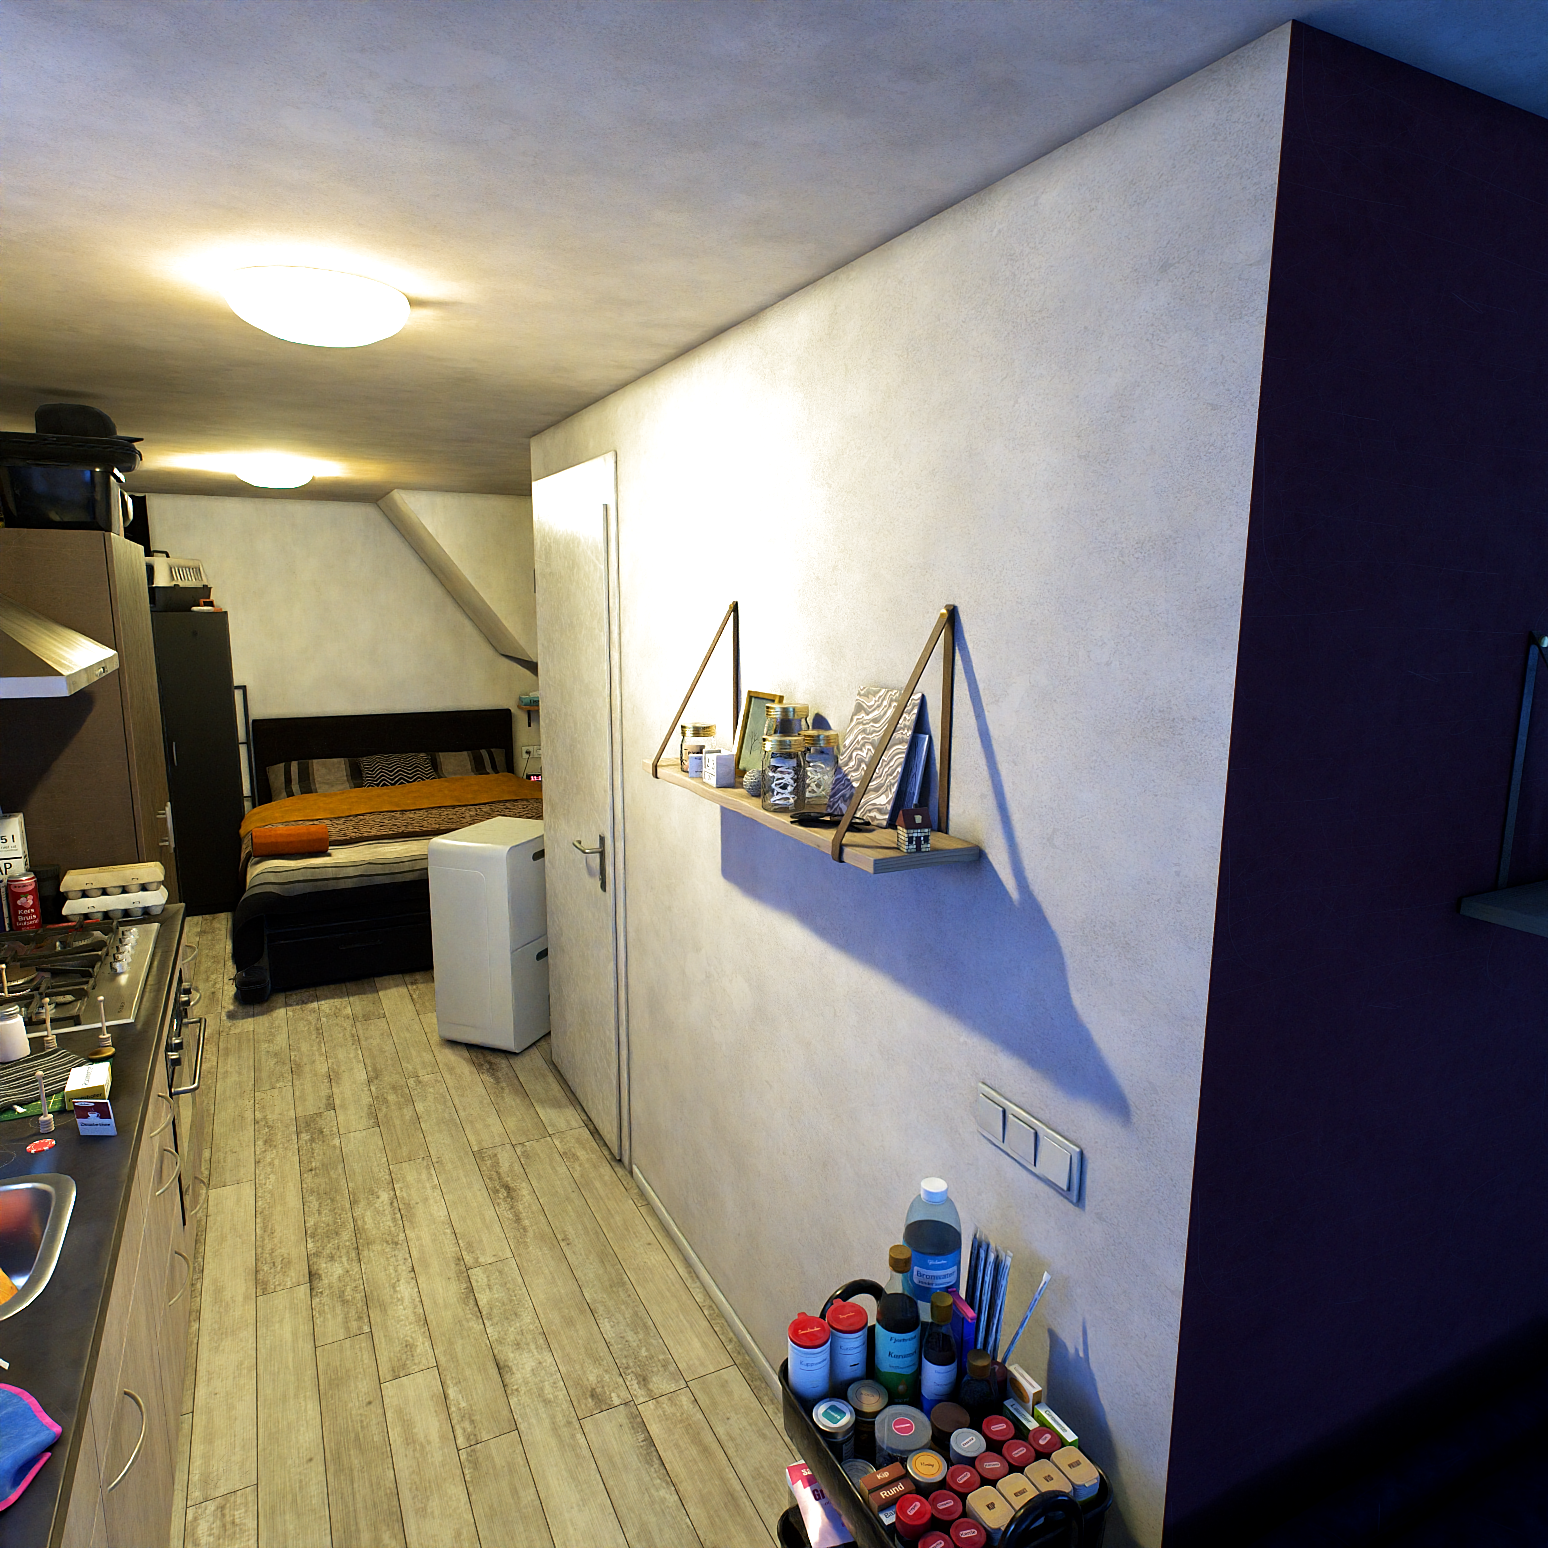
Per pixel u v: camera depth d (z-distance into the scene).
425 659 6.816
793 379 1.974
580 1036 3.669
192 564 5.804
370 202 1.509
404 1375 2.448
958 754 1.594
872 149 1.318
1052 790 1.409
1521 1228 1.640
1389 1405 1.539
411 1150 3.437
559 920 3.817
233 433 3.710
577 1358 2.506
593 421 3.099
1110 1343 1.388
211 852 5.854
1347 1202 1.398
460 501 5.816
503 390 2.893
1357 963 1.320
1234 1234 1.293
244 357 2.509
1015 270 1.398
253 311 1.860
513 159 1.356
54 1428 1.139
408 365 2.584
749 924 2.348
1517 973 1.507
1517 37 1.046
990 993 1.566
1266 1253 1.331
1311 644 1.178
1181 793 1.211
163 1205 2.091
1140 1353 1.339
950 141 1.293
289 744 6.431
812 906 2.065
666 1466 2.197
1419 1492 1.361
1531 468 1.320
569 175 1.406
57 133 1.289
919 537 1.643
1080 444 1.314
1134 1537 1.374
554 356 2.475
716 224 1.588
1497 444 1.279
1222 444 1.125
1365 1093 1.376
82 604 2.905
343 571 6.505
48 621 2.554
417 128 1.268
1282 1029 1.270
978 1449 1.325
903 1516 1.209
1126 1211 1.342
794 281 1.873
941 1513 1.227
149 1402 1.714
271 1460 2.205
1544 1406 1.504
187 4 1.004
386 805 5.678
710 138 1.290
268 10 1.013
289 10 1.013
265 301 1.824
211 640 5.685
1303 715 1.192
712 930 2.551
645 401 2.694
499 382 2.784
